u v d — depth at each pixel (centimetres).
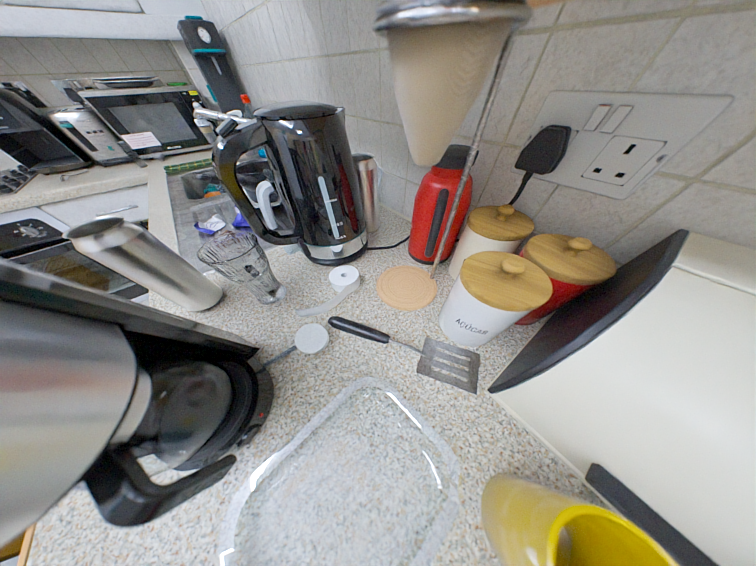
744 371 12.2
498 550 14.7
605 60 18.0
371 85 38.6
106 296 14.5
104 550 16.9
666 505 14.3
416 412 23.0
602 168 21.1
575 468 18.9
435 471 19.6
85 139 82.4
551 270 21.0
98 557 16.7
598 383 15.6
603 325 15.4
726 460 12.1
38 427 7.9
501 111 25.6
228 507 18.4
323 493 18.8
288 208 31.0
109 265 22.8
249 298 35.4
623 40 16.8
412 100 13.4
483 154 29.9
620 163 20.0
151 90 82.7
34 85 83.1
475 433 21.6
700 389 12.9
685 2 14.3
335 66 43.1
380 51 33.6
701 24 14.3
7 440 7.3
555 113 21.5
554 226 27.9
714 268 15.2
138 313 14.4
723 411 12.3
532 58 21.2
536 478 19.1
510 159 27.6
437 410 23.1
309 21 41.9
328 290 36.2
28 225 76.0
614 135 19.5
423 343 28.7
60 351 9.3
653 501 14.7
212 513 18.1
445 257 38.6
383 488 18.9
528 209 29.3
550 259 21.8
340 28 37.1
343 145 26.3
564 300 23.5
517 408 21.5
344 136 26.2
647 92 17.2
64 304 11.0
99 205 83.2
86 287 14.2
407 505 18.1
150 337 16.4
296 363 27.3
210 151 104.4
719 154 16.3
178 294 28.9
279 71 61.9
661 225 20.6
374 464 20.1
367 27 33.1
